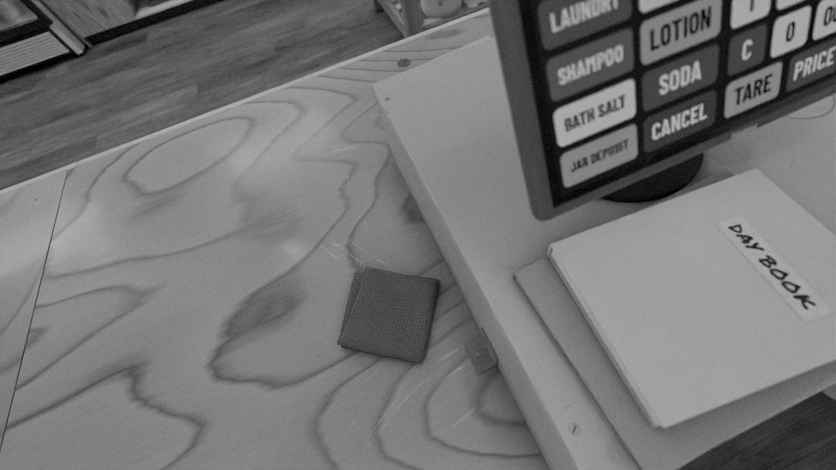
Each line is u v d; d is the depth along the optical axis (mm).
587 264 255
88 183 655
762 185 268
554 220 308
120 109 2558
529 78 178
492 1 165
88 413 428
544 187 206
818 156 304
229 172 615
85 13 2951
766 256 240
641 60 188
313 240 514
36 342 491
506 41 171
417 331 411
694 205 267
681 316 228
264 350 438
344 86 697
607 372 231
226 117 700
